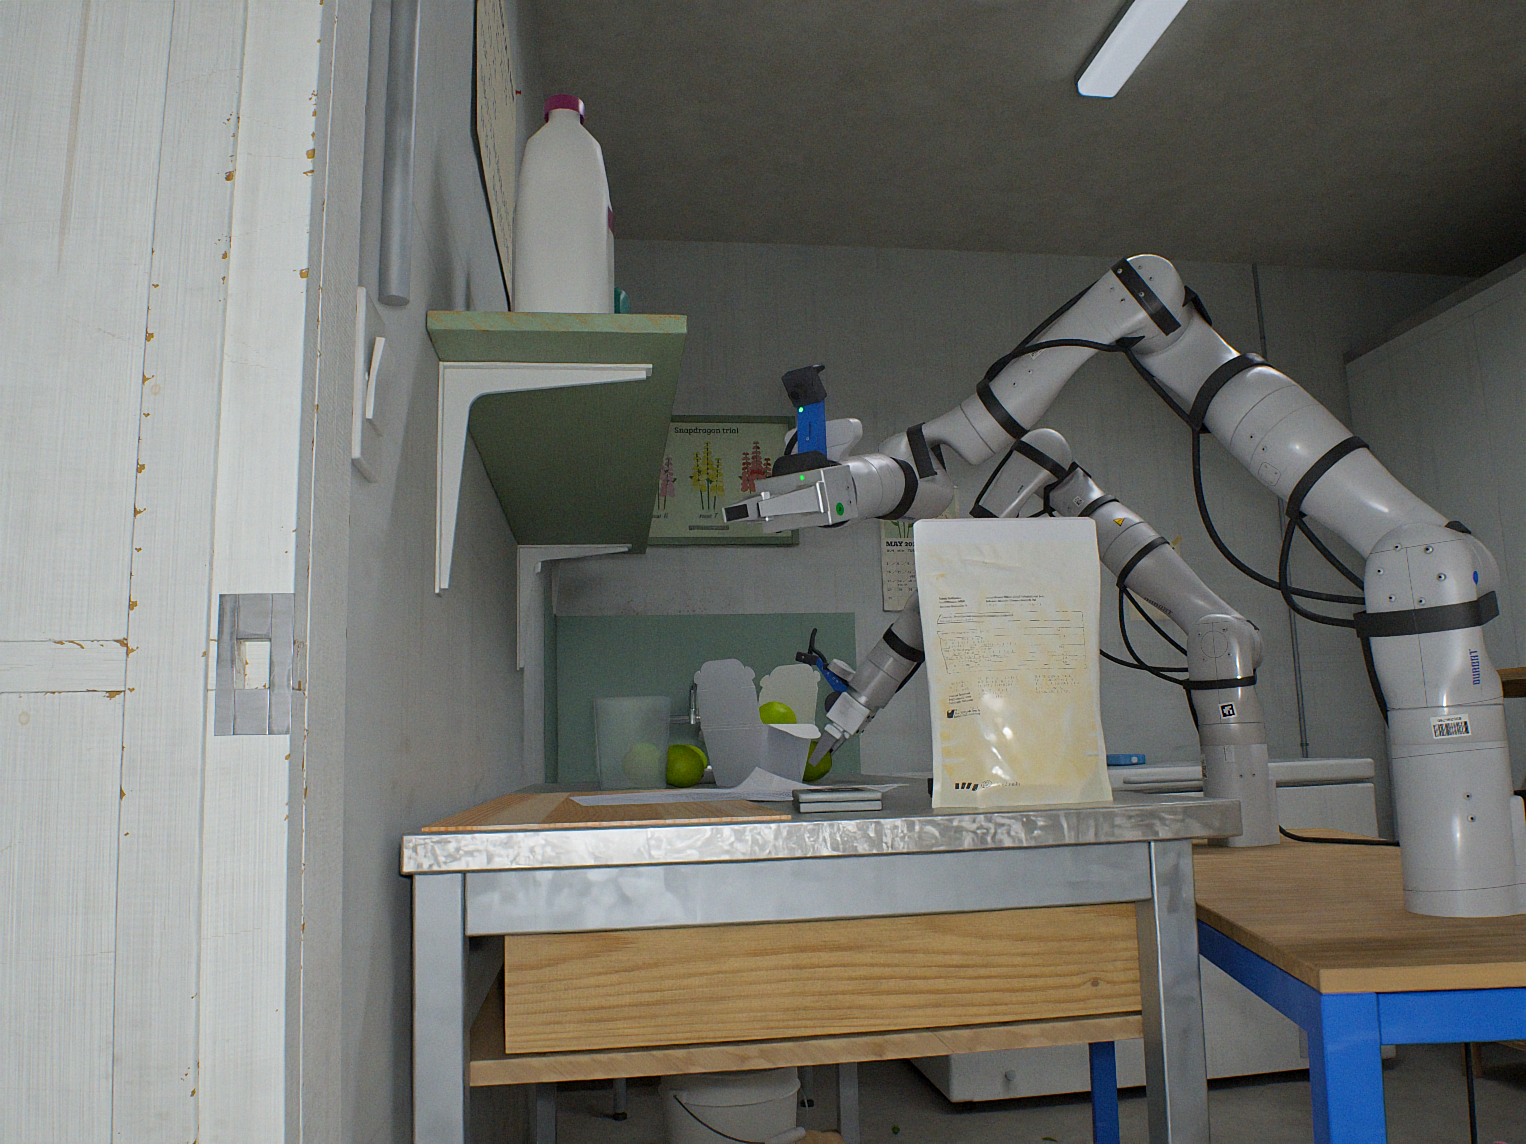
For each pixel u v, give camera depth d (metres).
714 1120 1.803
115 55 0.575
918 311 4.002
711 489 3.789
